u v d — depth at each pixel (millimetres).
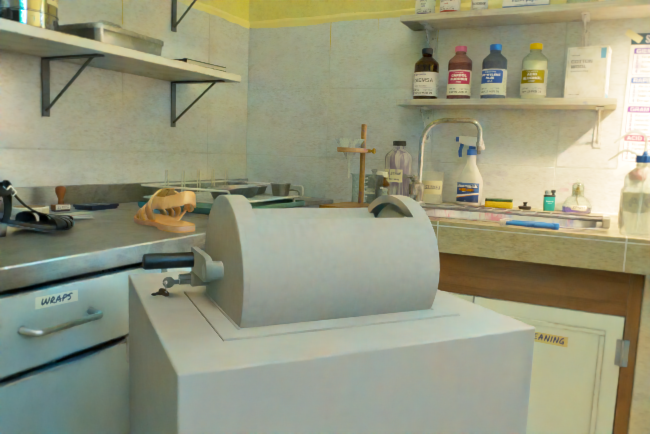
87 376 912
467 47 1852
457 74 1755
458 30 1860
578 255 1205
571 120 1733
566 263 1217
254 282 629
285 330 643
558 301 1279
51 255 851
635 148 1660
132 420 895
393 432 627
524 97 1692
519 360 696
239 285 637
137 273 994
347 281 680
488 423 687
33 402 824
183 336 617
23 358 804
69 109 1508
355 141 2059
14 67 1356
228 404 538
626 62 1652
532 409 1325
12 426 796
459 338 651
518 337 691
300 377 568
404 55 1949
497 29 1805
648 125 1639
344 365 589
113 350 958
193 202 1167
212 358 555
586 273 1247
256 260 632
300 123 2153
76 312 882
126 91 1681
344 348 599
